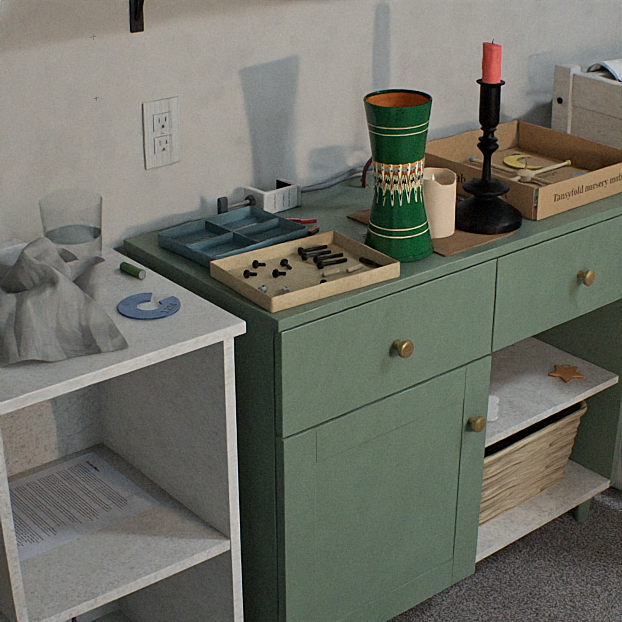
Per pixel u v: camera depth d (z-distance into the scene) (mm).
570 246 2117
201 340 1653
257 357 1797
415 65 2346
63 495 1953
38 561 1784
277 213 2126
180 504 1935
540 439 2370
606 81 2343
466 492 2145
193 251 1911
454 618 2266
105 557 1799
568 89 2414
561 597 2318
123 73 1934
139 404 1962
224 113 2090
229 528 1839
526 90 2581
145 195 2039
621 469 2622
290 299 1754
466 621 2257
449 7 2355
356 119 2292
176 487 1938
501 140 2459
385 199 1897
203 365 1770
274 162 2197
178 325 1682
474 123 2507
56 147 1898
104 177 1975
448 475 2098
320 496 1900
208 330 1667
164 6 1941
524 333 2109
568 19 2599
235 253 1906
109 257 1912
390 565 2075
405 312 1890
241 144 2136
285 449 1812
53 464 2041
